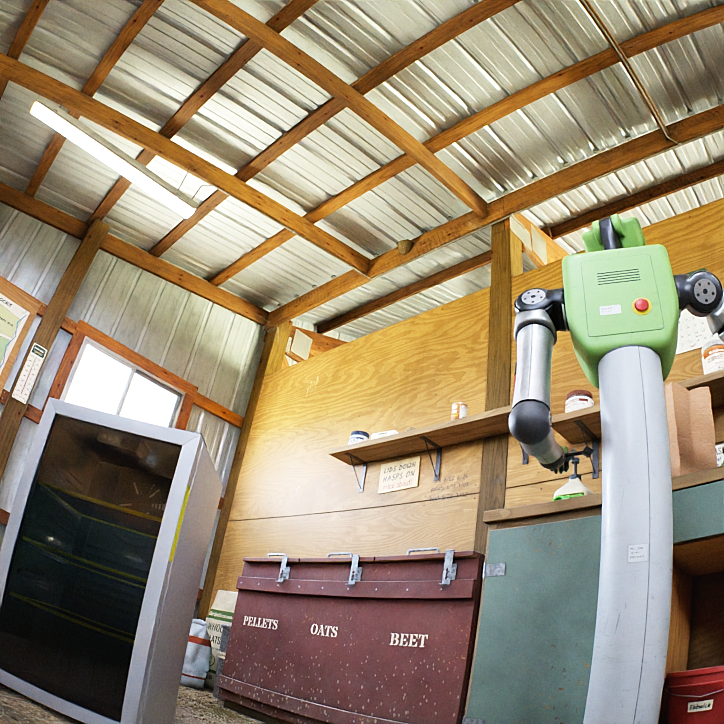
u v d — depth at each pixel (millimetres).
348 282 4209
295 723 1856
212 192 3561
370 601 1945
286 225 3595
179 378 4104
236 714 2063
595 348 1134
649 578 834
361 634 1891
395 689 1661
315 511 3296
